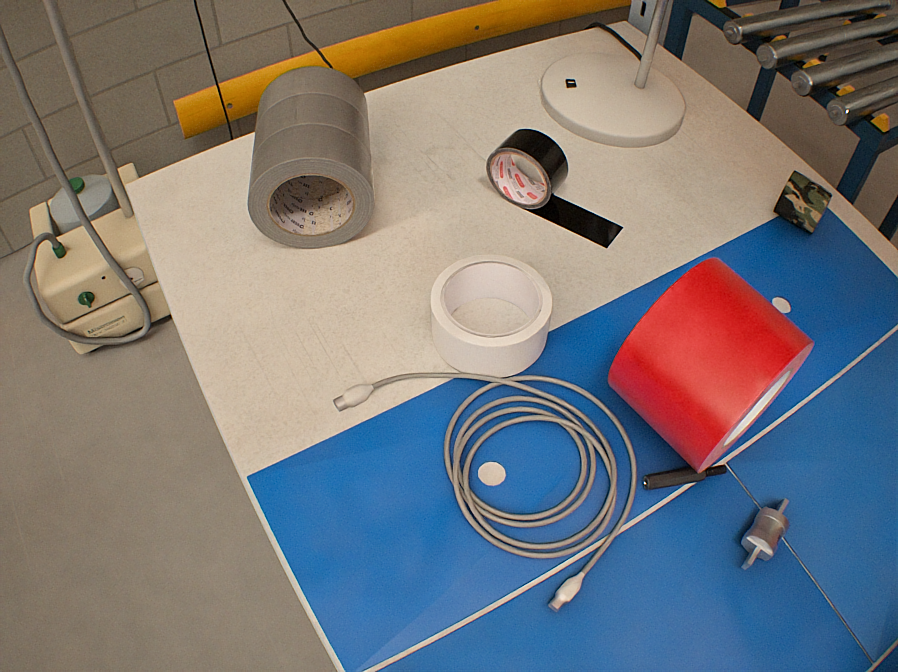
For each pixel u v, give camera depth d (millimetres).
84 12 1509
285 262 676
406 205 719
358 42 1987
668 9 899
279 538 515
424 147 773
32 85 1572
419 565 503
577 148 774
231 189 738
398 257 678
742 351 454
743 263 672
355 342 622
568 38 916
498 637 471
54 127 1702
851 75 1103
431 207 717
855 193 1180
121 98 1761
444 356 603
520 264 612
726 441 520
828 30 1167
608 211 716
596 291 654
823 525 510
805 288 654
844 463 541
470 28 2135
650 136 767
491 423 572
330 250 684
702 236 697
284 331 629
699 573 493
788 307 644
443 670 457
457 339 567
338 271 669
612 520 522
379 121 801
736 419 448
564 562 506
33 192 1808
